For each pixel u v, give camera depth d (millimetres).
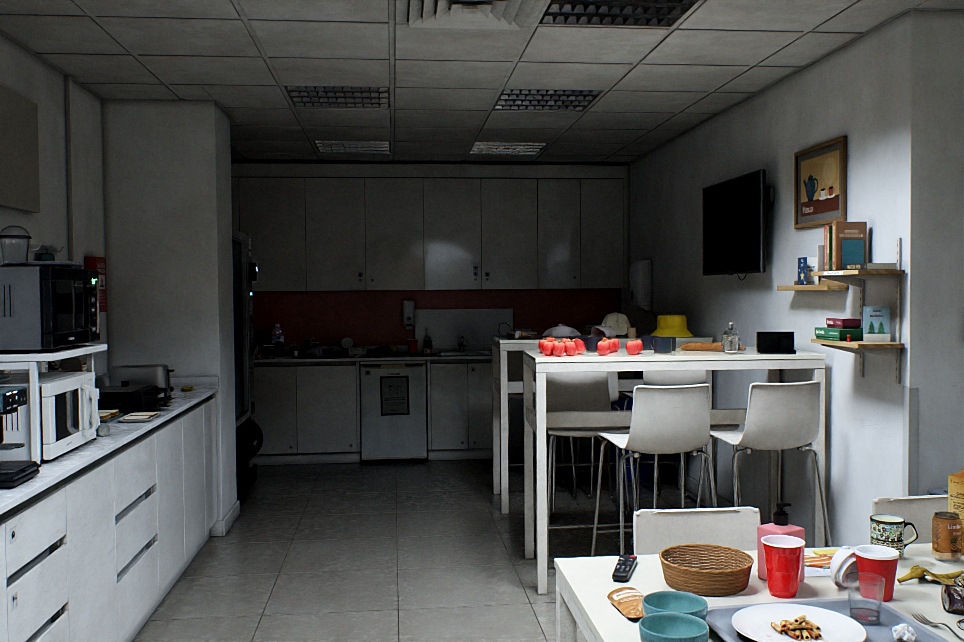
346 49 4157
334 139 6614
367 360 7497
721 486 5819
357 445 7530
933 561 2272
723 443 5774
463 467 7327
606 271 7984
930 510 2702
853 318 3932
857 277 3720
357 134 6411
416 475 7025
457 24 3667
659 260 7112
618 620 1886
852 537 4156
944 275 3687
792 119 4725
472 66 4495
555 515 5741
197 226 5264
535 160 7776
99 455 3145
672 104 5465
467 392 7612
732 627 1831
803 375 4634
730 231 5323
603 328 5937
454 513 5816
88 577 3076
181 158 5243
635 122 6043
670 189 6809
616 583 2123
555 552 4932
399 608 4083
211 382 5282
